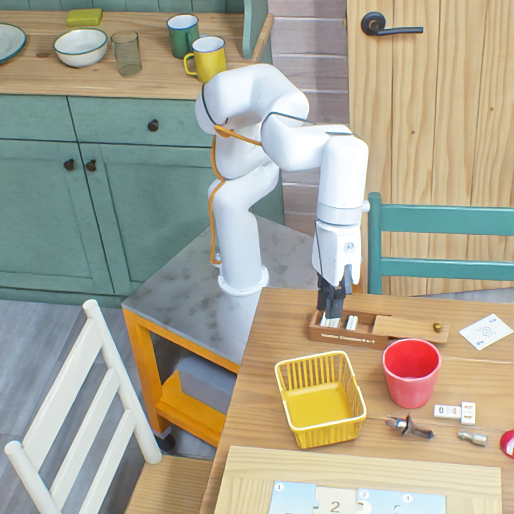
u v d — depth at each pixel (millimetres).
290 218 3262
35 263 3037
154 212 2797
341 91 2901
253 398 1823
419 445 1706
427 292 3046
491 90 2570
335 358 1885
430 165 2723
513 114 2622
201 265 2397
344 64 2834
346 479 1605
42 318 3137
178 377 2589
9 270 3082
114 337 3042
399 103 2586
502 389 1788
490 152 2701
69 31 2641
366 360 1874
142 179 2724
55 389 1696
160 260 2921
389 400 1791
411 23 2433
